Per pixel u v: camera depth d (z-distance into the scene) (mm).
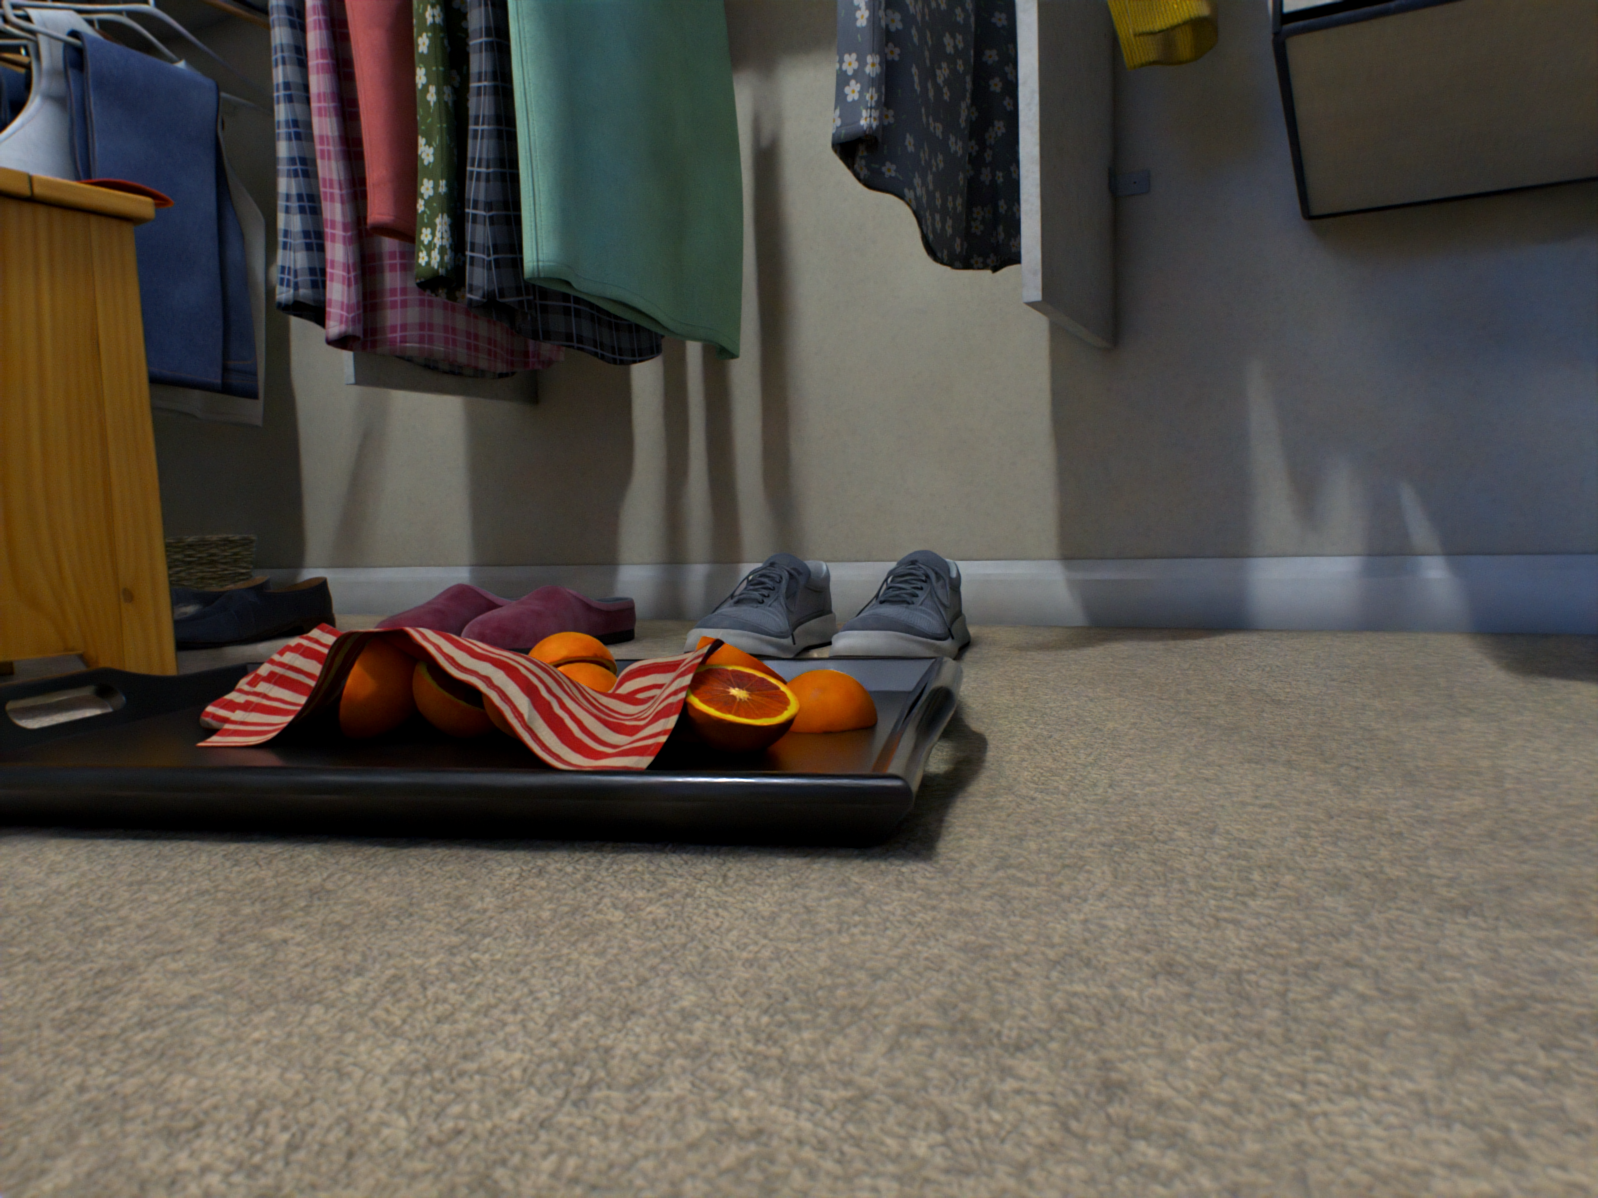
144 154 1590
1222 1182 236
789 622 1122
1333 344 1219
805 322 1509
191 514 2142
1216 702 807
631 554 1674
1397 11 684
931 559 1143
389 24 1184
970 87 1135
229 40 1982
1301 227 1223
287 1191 244
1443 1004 315
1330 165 1006
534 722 621
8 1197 245
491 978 355
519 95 1064
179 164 1635
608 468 1680
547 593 1260
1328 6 1159
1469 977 333
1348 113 871
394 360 1468
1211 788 563
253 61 1958
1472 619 1170
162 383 1653
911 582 1093
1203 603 1292
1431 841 465
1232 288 1261
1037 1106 269
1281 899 403
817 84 1472
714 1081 286
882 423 1470
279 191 1246
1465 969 338
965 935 378
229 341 1727
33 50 1531
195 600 1600
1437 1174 236
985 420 1405
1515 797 528
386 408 1881
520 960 369
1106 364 1331
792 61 1485
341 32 1243
